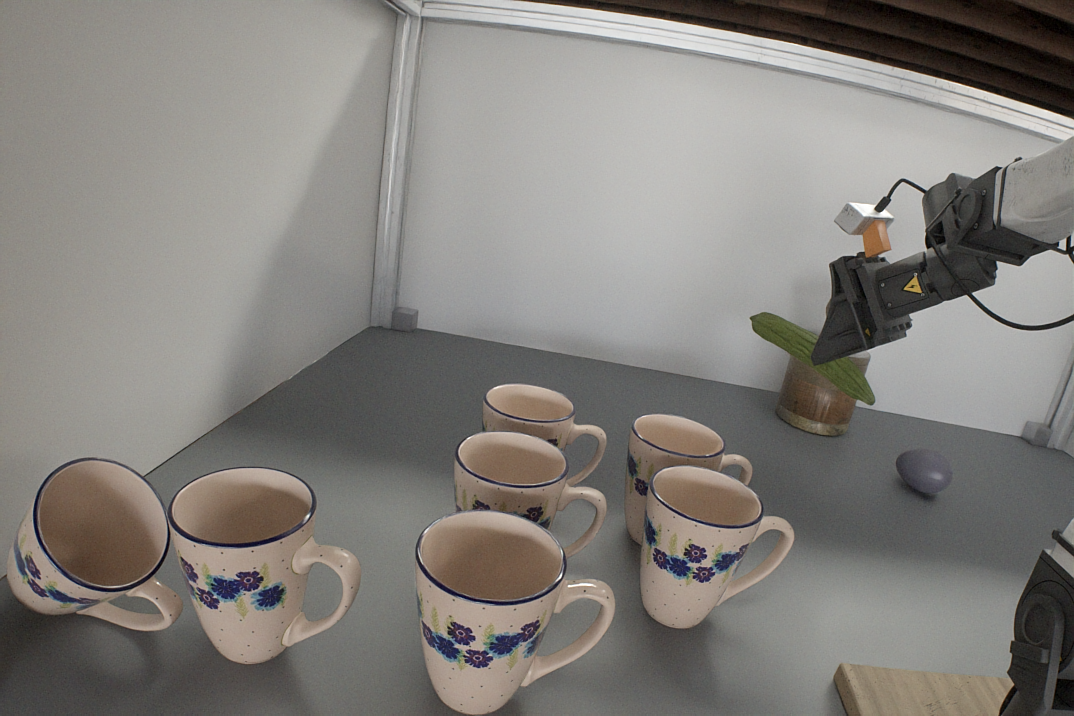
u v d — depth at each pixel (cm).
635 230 101.8
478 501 42.7
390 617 42.7
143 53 43.1
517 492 41.8
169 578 41.9
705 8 439.5
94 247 42.9
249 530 39.3
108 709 30.3
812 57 86.1
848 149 93.0
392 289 106.4
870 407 105.7
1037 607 30.3
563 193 101.5
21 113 33.4
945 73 455.1
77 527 37.8
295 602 35.6
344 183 87.0
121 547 37.7
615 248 103.2
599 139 98.0
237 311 65.6
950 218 49.1
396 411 76.5
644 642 44.0
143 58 43.2
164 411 55.4
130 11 40.4
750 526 40.9
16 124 33.2
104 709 30.2
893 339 58.8
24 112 33.6
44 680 30.7
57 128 36.7
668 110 95.1
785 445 84.2
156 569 34.0
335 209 85.8
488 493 42.1
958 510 71.0
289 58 64.9
